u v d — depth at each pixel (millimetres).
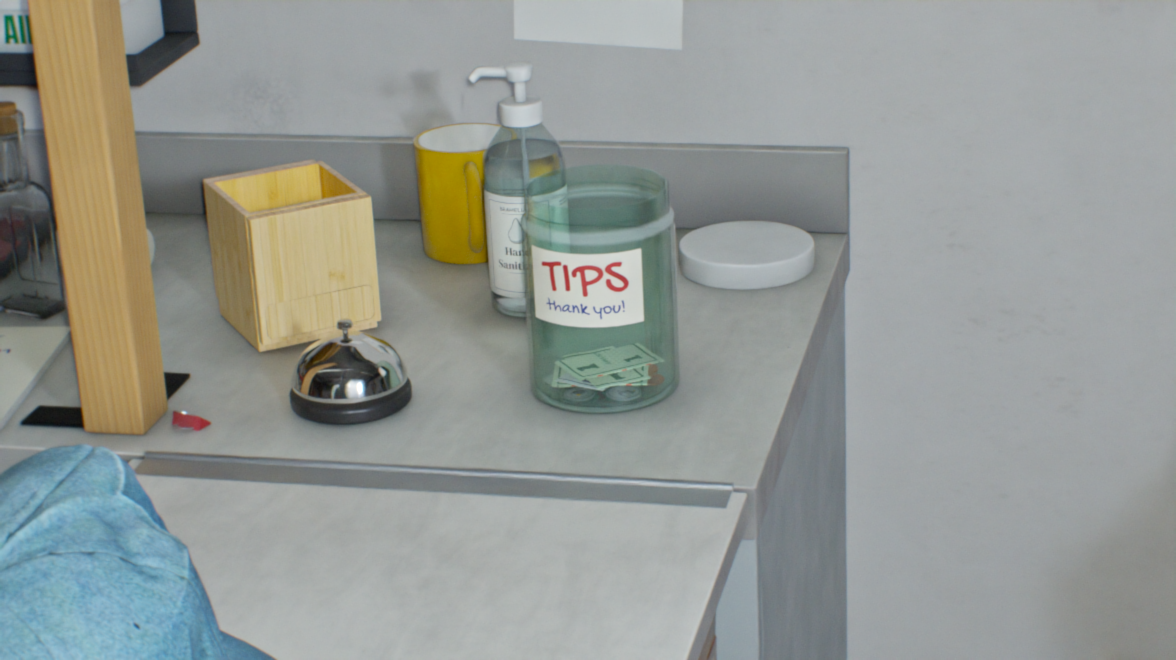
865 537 2049
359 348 1621
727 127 1939
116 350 1592
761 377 1661
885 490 2028
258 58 2008
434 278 1879
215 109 2034
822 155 1911
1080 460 1979
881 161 1921
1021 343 1952
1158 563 1998
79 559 886
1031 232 1915
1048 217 1908
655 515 1465
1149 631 2023
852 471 2029
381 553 1434
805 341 1720
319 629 1348
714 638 1520
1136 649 2032
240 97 2025
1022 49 1862
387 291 1856
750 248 1851
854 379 1997
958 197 1918
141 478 1550
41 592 870
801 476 1739
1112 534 1997
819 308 1780
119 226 1558
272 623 1357
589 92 1954
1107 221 1898
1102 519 1994
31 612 862
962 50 1873
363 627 1348
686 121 1945
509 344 1740
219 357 1742
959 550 2034
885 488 2028
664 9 1912
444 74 1976
